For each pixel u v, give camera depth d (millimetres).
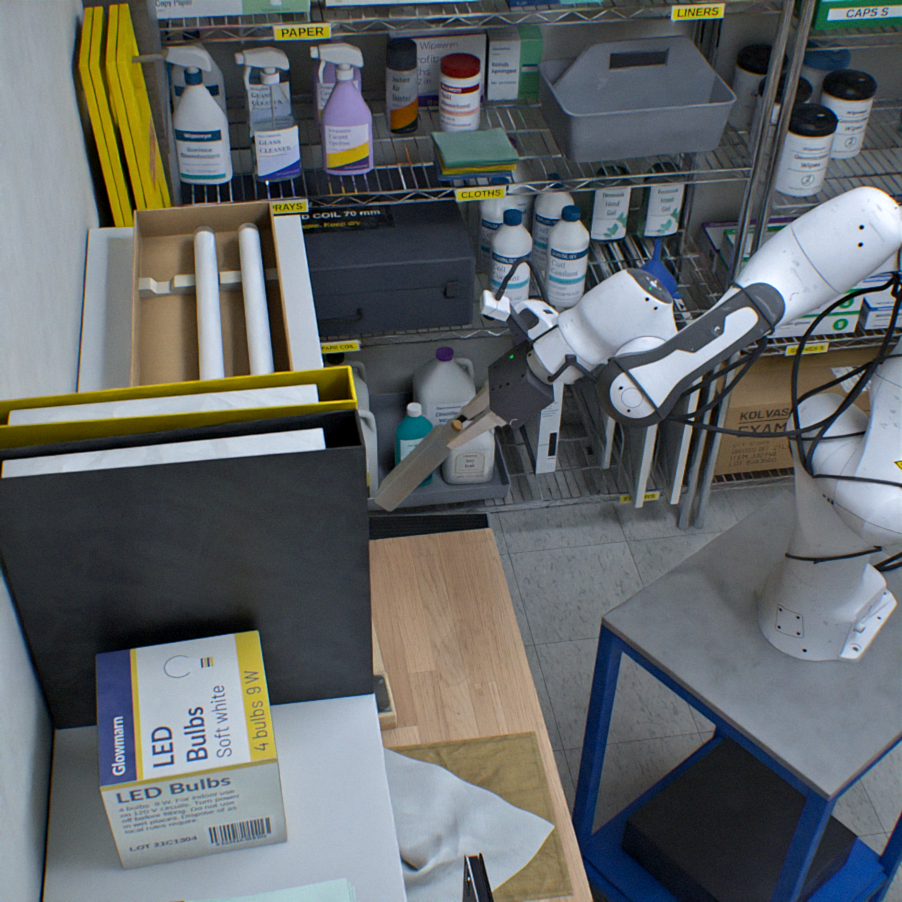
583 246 2812
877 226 1558
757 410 3196
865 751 1820
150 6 2006
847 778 1786
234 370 1468
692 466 3251
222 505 957
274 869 1010
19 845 938
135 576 993
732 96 2666
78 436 964
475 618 2040
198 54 2419
